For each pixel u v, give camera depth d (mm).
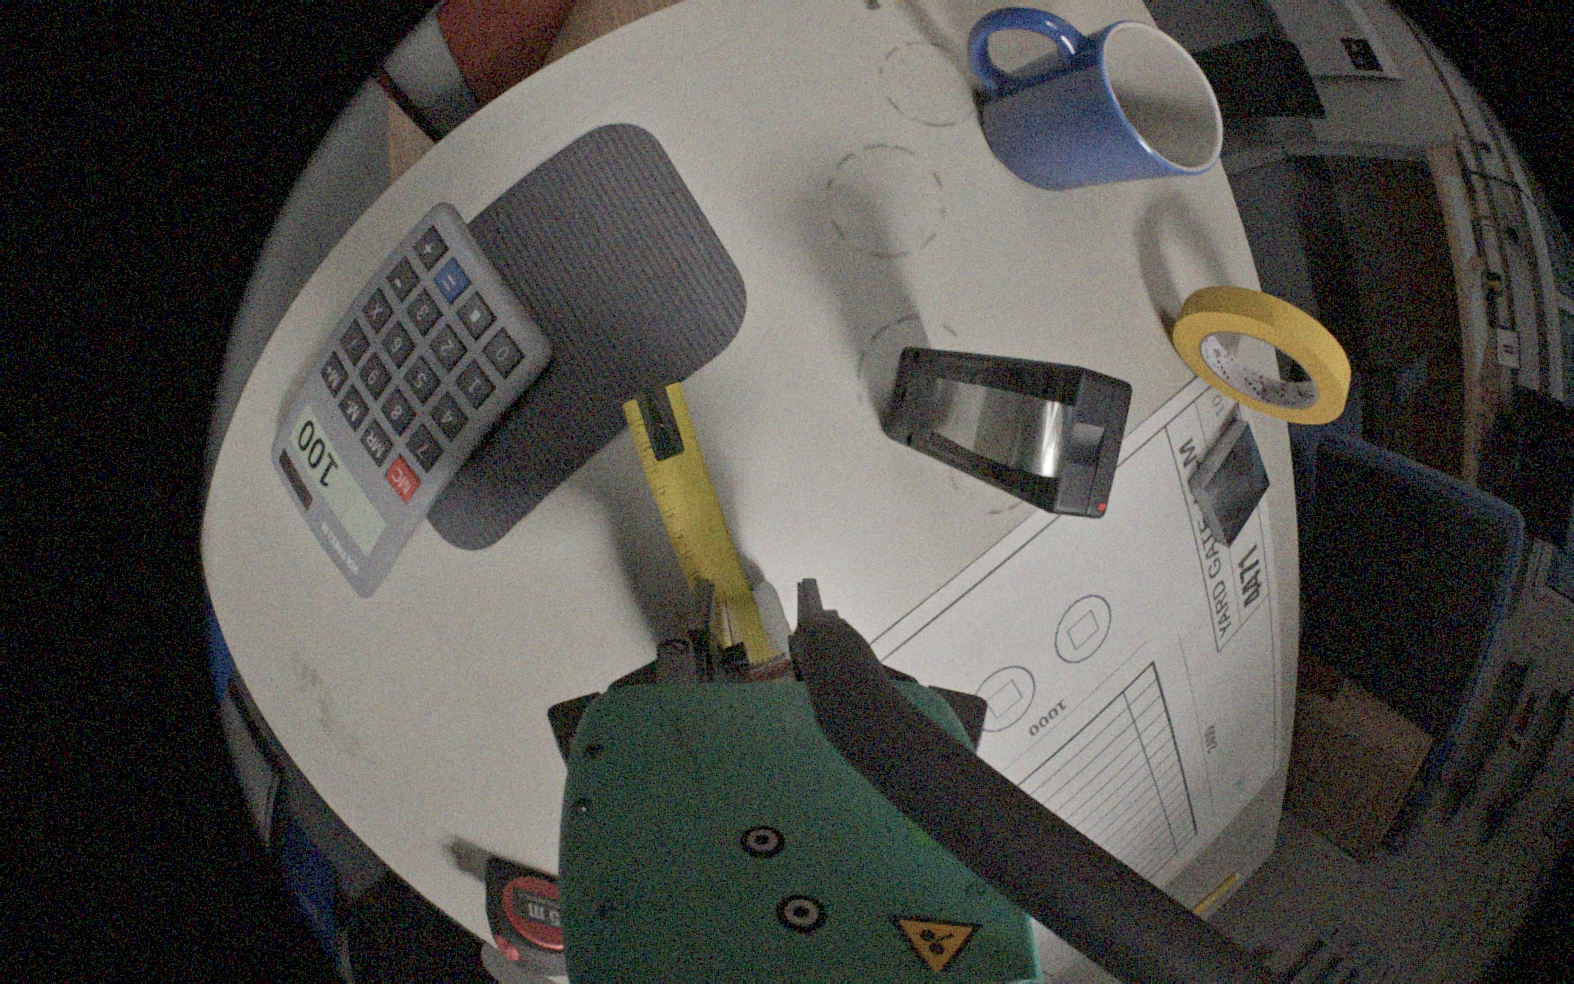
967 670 344
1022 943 85
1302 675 1984
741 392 244
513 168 161
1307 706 2170
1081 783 437
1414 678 668
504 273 176
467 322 164
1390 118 920
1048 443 153
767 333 240
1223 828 641
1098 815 468
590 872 84
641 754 116
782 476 264
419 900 853
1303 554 855
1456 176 641
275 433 127
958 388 196
